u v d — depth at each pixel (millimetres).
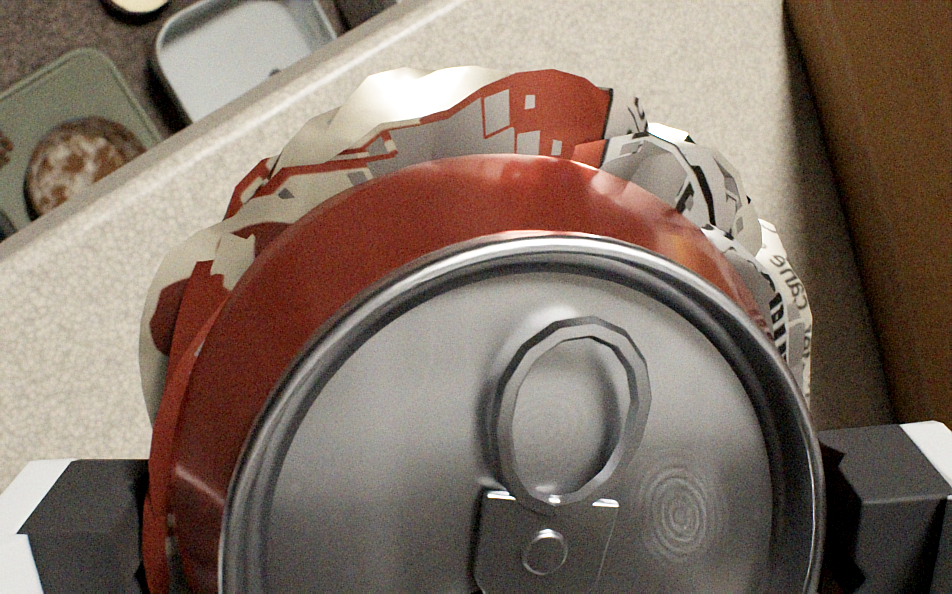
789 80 302
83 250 201
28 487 92
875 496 84
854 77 289
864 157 303
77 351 204
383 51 229
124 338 209
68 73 1016
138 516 94
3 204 1004
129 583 91
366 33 237
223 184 215
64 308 201
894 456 90
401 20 233
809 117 309
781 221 309
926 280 310
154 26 1058
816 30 289
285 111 219
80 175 1034
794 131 306
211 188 213
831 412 339
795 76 303
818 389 333
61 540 84
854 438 94
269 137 218
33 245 198
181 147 213
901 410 353
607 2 261
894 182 299
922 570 86
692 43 278
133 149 1039
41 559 85
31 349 199
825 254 324
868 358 345
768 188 304
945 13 249
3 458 199
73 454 207
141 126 1067
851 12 275
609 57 264
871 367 347
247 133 216
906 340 332
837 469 89
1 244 218
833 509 91
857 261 333
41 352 200
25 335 198
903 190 297
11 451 200
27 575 84
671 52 275
